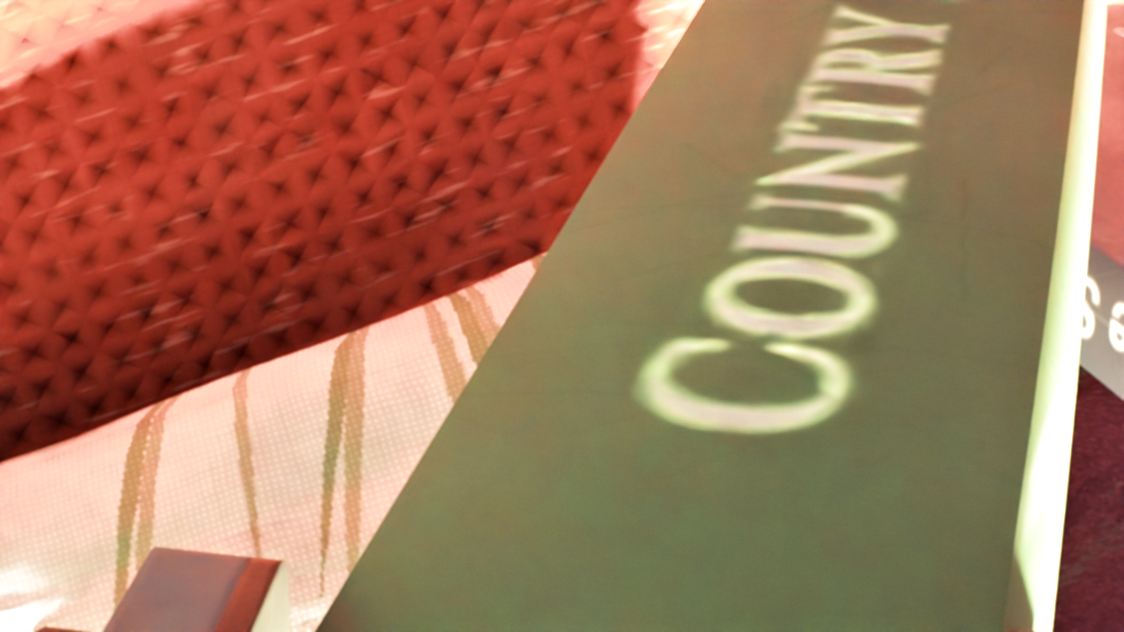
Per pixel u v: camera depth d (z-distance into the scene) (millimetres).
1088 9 209
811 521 124
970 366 141
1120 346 463
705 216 161
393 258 572
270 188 552
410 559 122
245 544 462
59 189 531
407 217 569
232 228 552
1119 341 463
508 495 127
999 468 131
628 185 168
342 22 541
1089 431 609
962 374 140
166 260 549
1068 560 586
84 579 466
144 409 514
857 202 162
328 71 545
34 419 553
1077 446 605
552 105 571
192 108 536
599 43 568
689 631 114
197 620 110
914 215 161
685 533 122
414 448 474
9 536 471
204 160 542
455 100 560
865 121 177
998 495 128
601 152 581
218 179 546
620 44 571
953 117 178
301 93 544
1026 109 181
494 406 138
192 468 474
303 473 471
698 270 153
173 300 554
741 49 193
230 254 555
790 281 151
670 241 157
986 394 138
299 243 561
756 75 186
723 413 134
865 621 115
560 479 128
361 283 572
